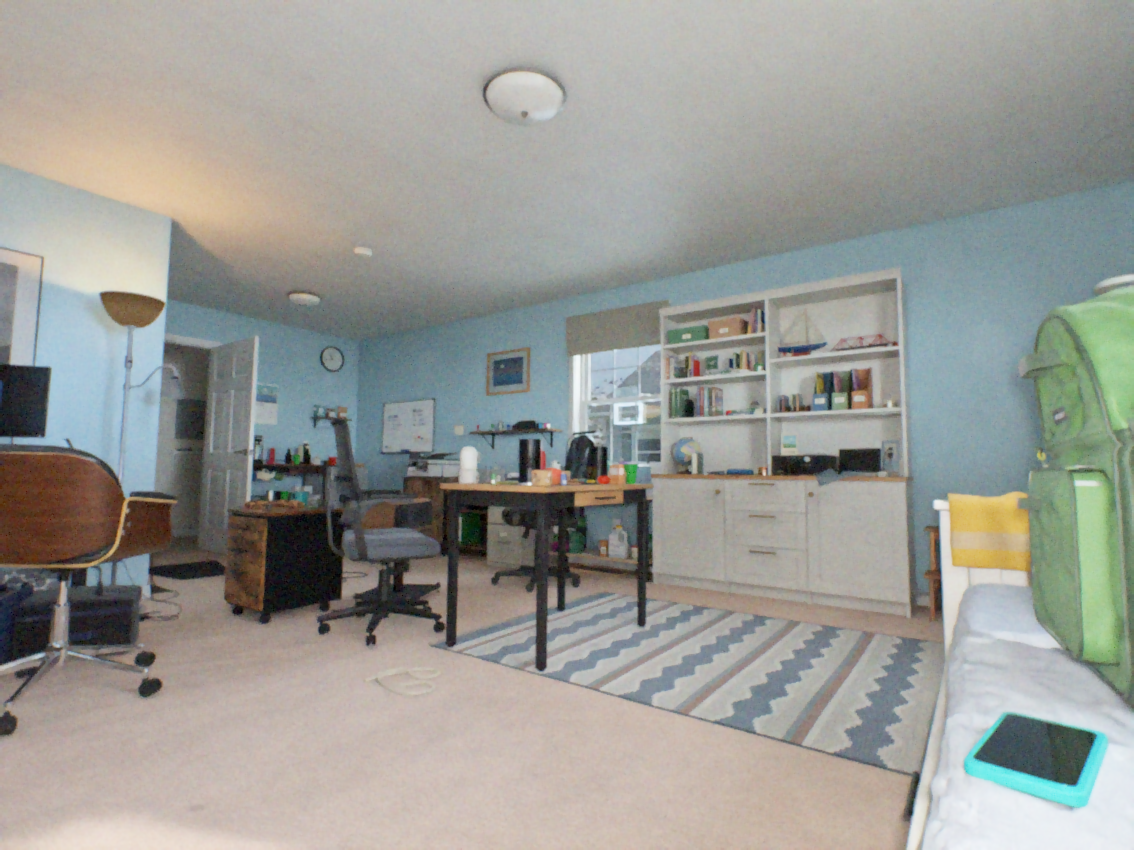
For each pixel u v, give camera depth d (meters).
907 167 3.068
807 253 4.168
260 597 2.970
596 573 4.600
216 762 1.593
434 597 3.694
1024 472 3.364
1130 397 0.593
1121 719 0.579
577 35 2.164
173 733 1.764
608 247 4.199
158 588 3.869
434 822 1.331
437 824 1.324
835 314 4.004
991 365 3.490
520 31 2.147
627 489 2.876
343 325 6.546
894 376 3.766
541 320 5.583
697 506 4.058
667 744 1.725
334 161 3.065
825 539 3.557
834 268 4.053
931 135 2.777
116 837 1.265
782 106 2.569
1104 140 2.804
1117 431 0.589
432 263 4.559
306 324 6.517
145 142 2.904
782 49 2.225
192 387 7.005
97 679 2.207
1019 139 2.803
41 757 1.610
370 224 3.847
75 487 1.895
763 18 2.074
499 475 2.833
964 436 3.544
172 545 6.051
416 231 3.952
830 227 3.822
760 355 4.171
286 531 3.091
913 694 2.126
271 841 1.257
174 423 6.834
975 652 0.798
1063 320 0.678
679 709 1.969
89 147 2.955
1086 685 0.678
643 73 2.366
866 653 2.608
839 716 1.925
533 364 5.603
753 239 4.030
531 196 3.433
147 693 2.035
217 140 2.880
